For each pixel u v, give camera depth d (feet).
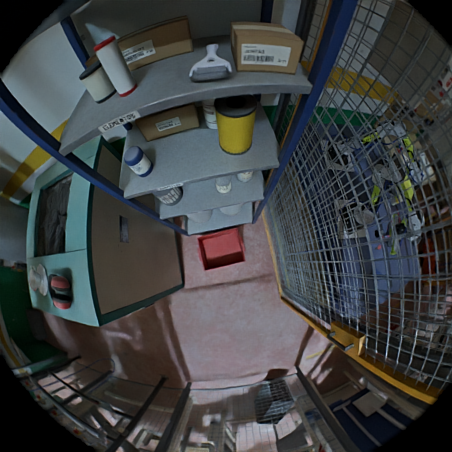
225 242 5.199
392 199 2.537
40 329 3.142
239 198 3.074
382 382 1.882
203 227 4.998
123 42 0.639
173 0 0.591
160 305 4.656
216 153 1.971
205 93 0.845
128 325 4.384
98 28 0.507
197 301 4.730
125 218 2.425
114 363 3.554
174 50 0.933
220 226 5.007
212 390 3.442
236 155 1.962
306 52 1.482
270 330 4.476
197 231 4.966
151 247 3.209
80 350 3.702
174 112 1.716
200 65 0.846
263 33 0.608
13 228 1.393
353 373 3.660
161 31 0.698
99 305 1.333
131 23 0.690
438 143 0.415
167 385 3.738
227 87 0.832
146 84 0.872
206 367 4.082
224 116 1.378
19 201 2.104
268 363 4.128
